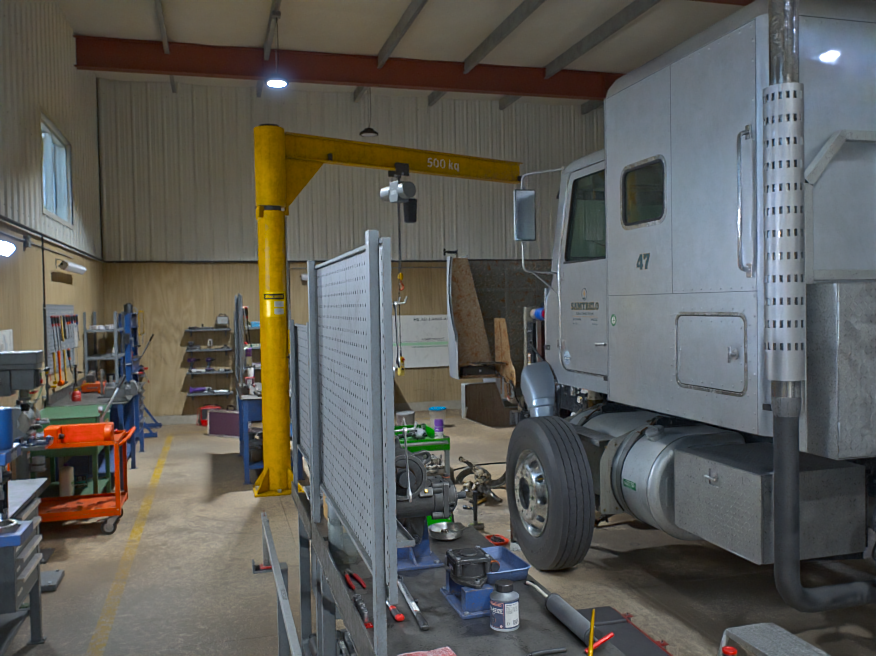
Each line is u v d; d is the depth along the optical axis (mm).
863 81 3854
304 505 3770
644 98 4758
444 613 2421
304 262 13217
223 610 4846
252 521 6855
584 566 5531
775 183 3575
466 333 8827
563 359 6342
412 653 2103
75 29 10167
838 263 3838
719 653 3232
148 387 12584
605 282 5629
